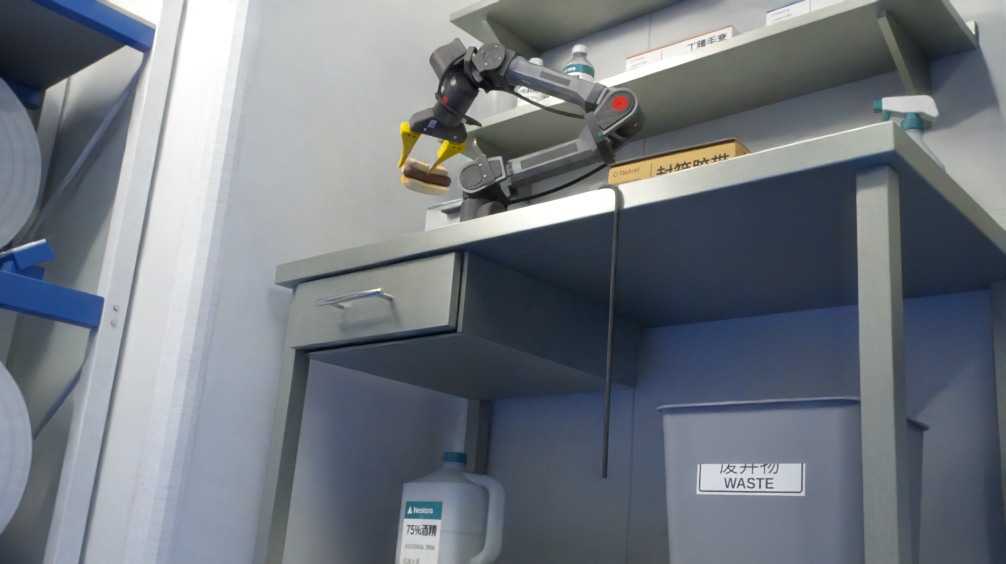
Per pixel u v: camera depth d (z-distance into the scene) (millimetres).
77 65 2257
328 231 2108
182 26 2130
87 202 2221
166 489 1765
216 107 1961
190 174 1940
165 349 1836
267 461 1925
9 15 2065
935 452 1618
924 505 1608
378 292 1657
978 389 1599
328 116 2149
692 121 2086
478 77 1821
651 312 1916
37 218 2275
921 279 1597
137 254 2003
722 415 1398
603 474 1291
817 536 1275
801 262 1559
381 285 1725
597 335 1877
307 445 2000
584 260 1631
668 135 2145
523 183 1762
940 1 1613
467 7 2331
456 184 2433
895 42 1666
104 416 1884
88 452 1853
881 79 1849
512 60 1804
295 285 1922
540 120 2134
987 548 1533
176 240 1913
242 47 2003
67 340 2111
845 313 1778
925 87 1755
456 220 1937
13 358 2267
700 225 1432
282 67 2071
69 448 1857
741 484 1355
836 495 1270
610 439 2042
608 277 1714
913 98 1613
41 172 2367
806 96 1945
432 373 1960
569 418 2127
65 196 2309
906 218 1349
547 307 1771
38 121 2380
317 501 2002
